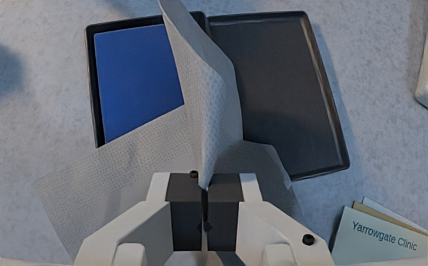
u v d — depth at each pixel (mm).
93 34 182
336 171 186
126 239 68
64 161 172
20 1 187
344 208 186
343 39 216
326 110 199
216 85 79
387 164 202
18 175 167
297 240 66
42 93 178
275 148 189
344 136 201
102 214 155
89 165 158
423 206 200
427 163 207
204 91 80
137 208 77
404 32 228
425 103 209
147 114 170
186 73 88
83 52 187
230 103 151
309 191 190
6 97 174
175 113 171
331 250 181
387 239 186
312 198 189
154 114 171
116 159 160
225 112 145
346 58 213
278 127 192
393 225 189
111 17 194
